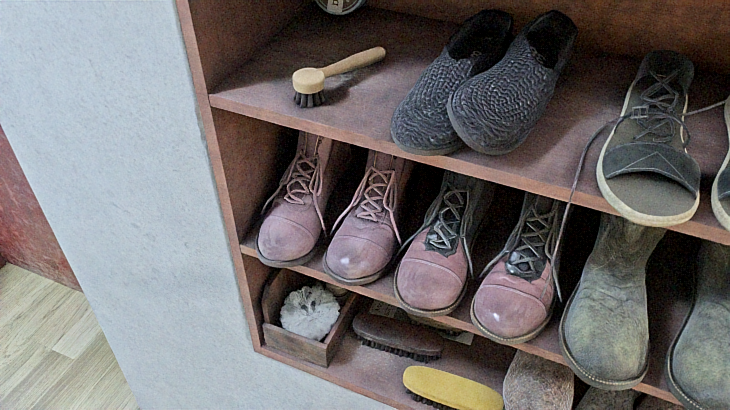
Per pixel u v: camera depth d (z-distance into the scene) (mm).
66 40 844
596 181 659
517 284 842
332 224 1002
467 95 659
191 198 954
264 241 924
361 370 1119
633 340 779
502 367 1120
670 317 863
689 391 750
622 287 812
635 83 763
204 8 735
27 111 993
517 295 833
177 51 769
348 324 1169
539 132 722
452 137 685
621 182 639
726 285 805
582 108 756
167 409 1588
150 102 852
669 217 598
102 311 1372
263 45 877
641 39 823
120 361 1516
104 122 925
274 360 1178
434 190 1058
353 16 936
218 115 823
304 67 832
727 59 794
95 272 1260
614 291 810
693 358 767
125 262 1178
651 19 802
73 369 1881
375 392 1087
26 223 1926
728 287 800
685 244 961
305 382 1182
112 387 1835
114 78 852
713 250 828
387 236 924
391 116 749
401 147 694
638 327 793
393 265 938
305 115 752
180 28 746
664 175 647
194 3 716
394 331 1129
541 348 830
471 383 1053
